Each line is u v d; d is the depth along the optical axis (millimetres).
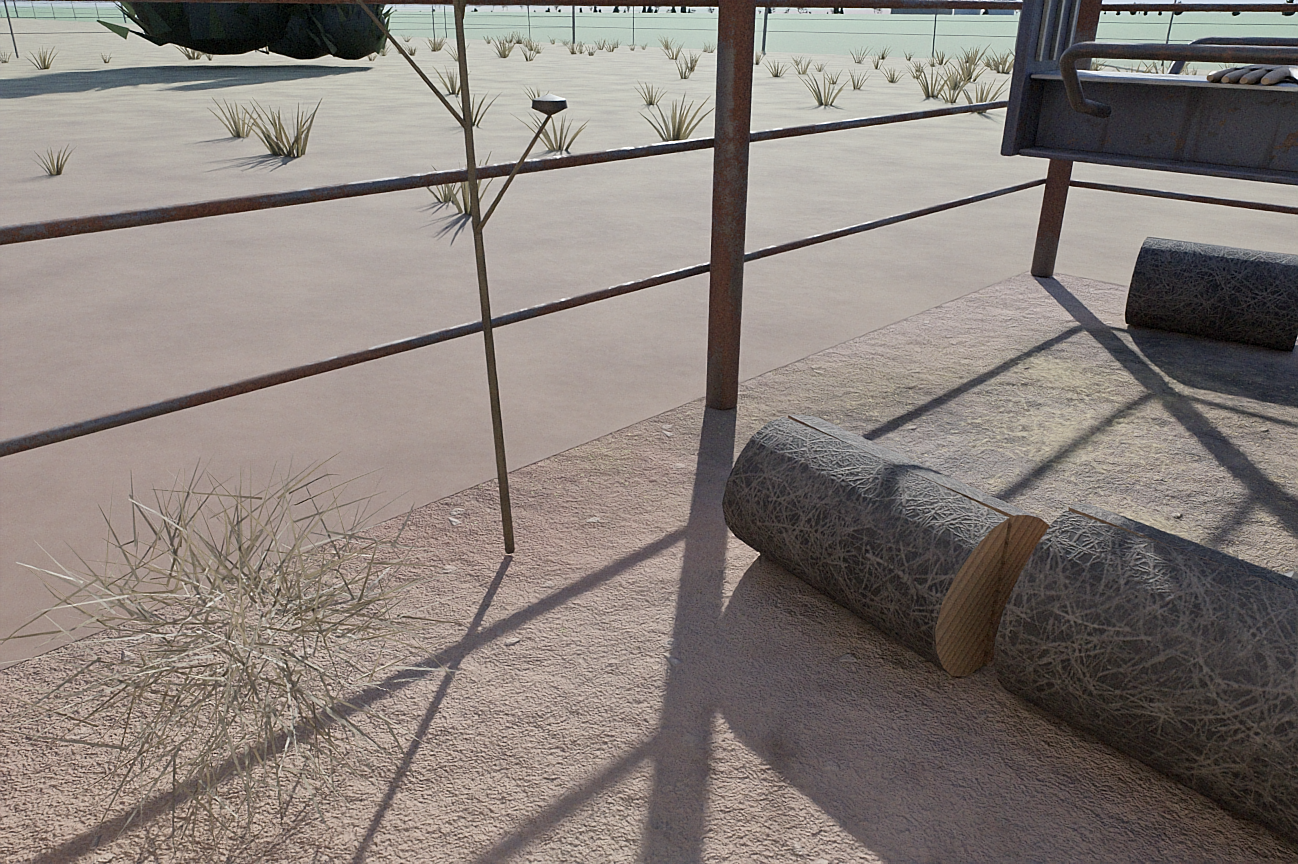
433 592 1418
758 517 1376
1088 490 1729
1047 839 999
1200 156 1663
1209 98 1629
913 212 2518
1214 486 1746
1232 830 1011
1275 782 919
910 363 2350
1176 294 2467
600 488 1729
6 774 1078
